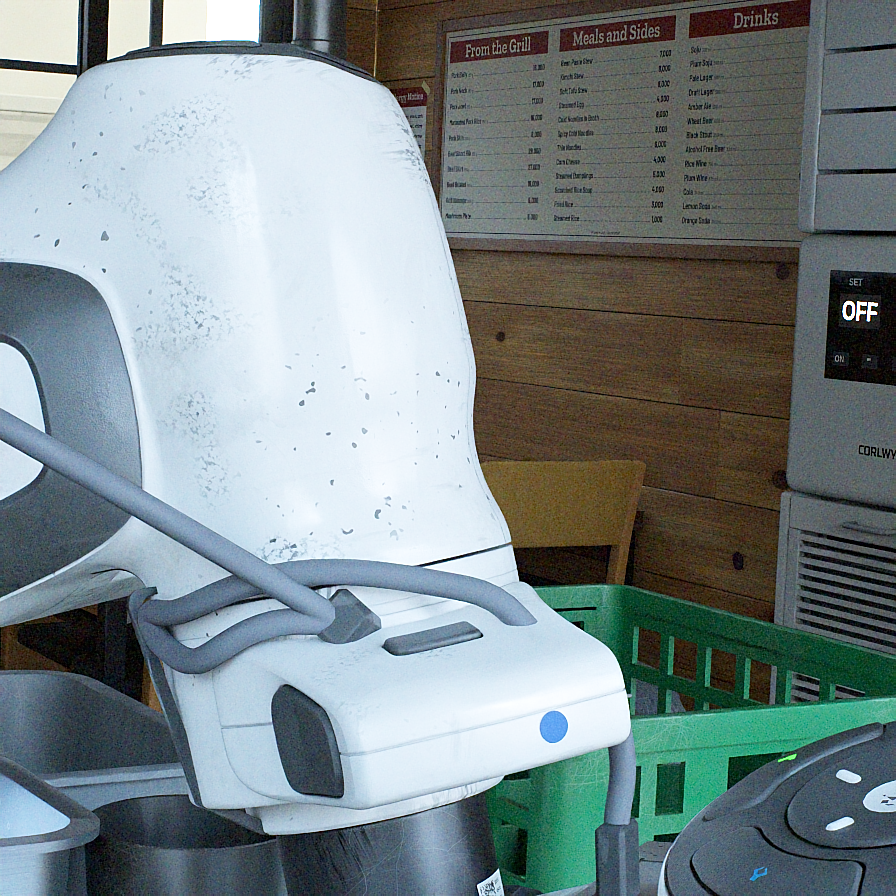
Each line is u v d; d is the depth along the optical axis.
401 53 5.547
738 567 4.379
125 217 0.502
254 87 0.498
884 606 3.613
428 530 0.498
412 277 0.506
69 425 0.494
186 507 0.502
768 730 1.051
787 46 4.217
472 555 0.507
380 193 0.504
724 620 1.331
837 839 0.296
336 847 0.508
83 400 0.495
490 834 0.528
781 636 1.284
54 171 0.514
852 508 3.614
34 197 0.515
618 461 4.387
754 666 4.338
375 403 0.496
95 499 0.497
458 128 5.279
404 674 0.460
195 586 0.502
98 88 0.509
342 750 0.449
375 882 0.506
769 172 4.266
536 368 5.014
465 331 0.525
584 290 4.844
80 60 5.339
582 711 0.459
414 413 0.503
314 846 0.511
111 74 0.507
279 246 0.492
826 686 1.250
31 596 0.526
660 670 1.388
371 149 0.506
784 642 1.282
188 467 0.500
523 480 4.285
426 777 0.446
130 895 0.914
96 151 0.507
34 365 0.493
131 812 0.983
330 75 0.507
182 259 0.495
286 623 0.482
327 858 0.510
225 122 0.495
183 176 0.496
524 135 5.025
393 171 0.510
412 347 0.502
